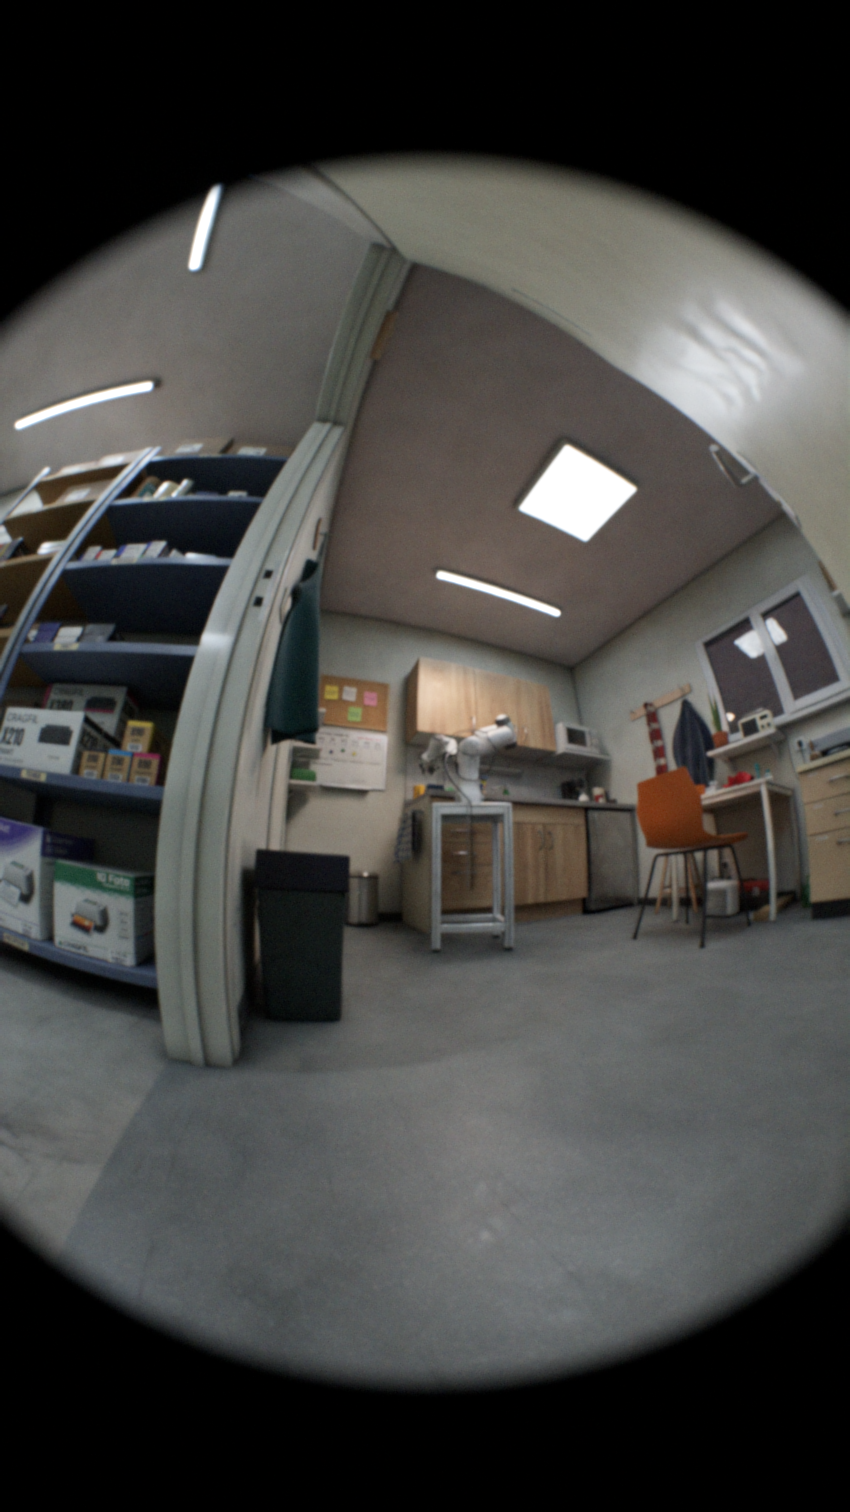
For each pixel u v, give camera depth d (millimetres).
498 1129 339
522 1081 470
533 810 2536
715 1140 182
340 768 2716
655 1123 269
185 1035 431
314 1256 96
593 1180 197
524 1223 150
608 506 1750
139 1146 164
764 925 1122
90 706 770
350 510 1976
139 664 747
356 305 448
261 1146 257
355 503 1922
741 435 227
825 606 1179
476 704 2912
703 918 1143
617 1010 721
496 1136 322
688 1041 469
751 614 1782
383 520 2082
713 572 2052
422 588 2786
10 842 470
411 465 1651
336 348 626
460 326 754
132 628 1016
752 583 1721
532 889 2376
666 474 1420
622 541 2077
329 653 2930
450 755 2249
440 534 2215
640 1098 342
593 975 1050
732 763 2010
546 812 2572
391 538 2248
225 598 661
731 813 1987
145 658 726
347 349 632
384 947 1655
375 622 3166
